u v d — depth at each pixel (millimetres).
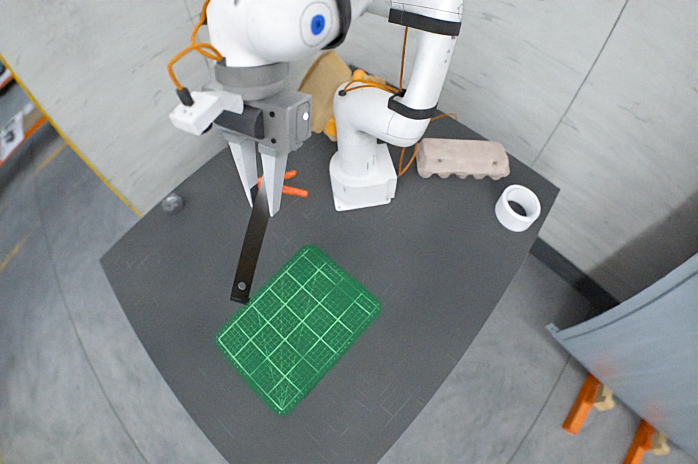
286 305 591
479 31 867
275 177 352
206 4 205
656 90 576
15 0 324
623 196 866
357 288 612
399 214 698
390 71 1277
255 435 473
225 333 559
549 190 743
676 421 712
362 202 692
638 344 729
